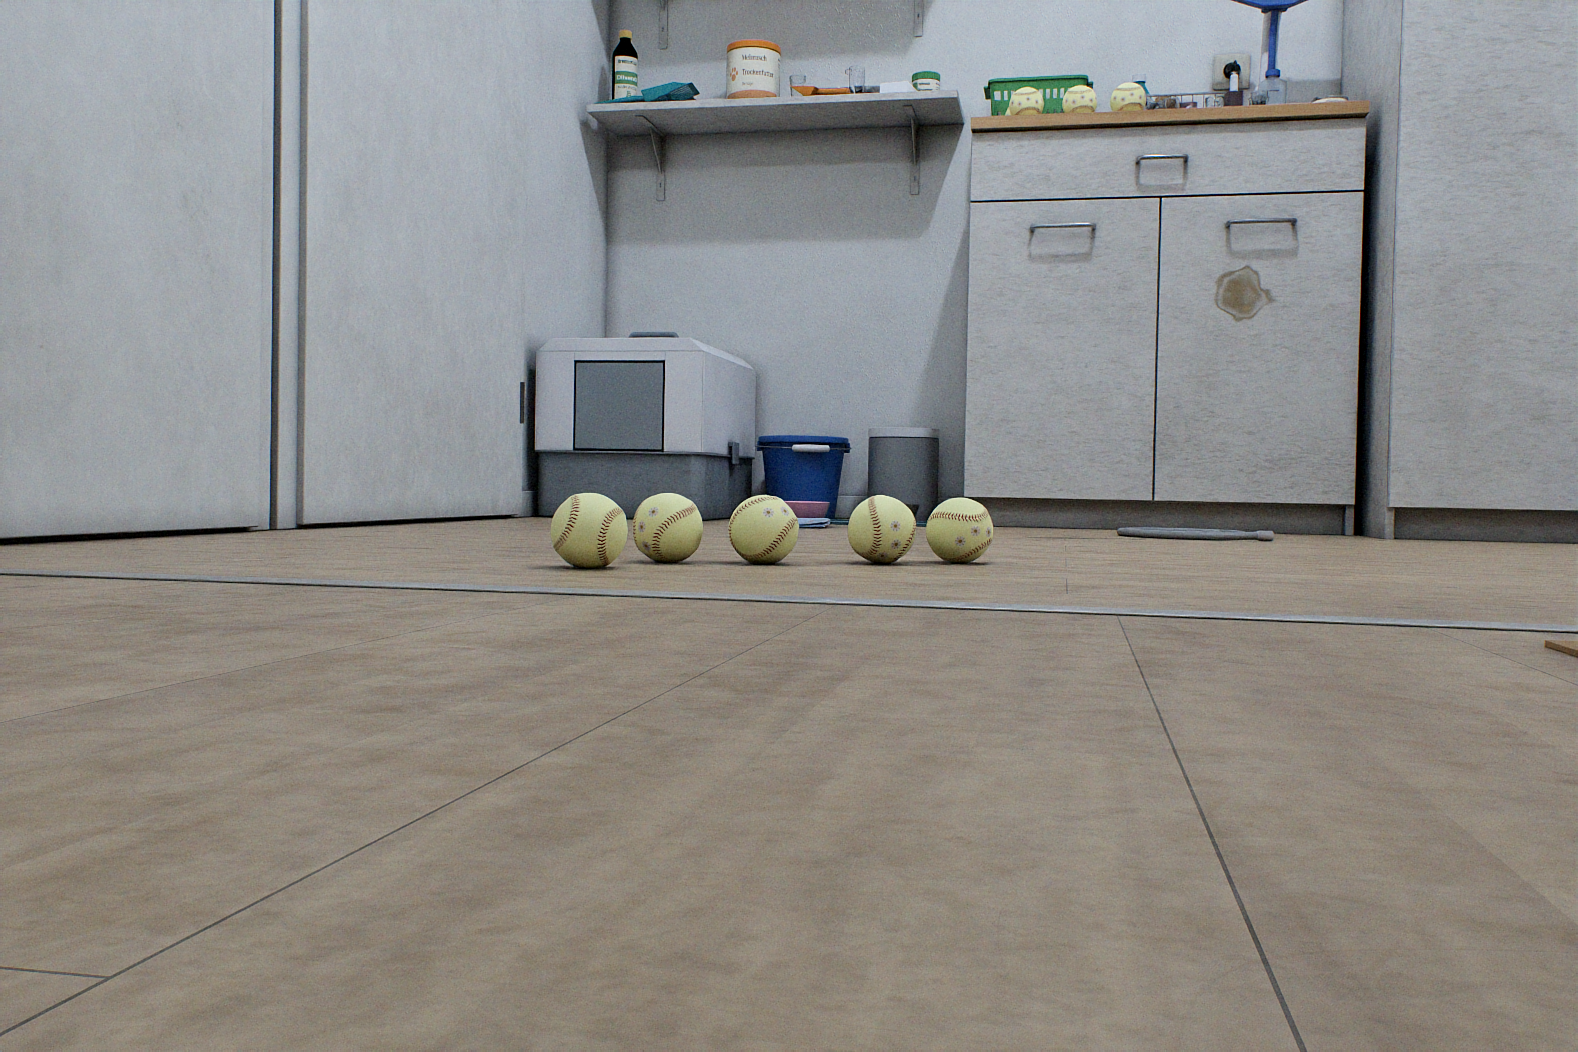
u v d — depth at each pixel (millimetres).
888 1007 220
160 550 1469
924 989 228
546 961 238
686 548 1397
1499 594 1188
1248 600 1065
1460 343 2576
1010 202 2906
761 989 227
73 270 1613
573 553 1277
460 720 472
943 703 529
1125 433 2862
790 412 3446
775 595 1000
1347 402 2772
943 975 235
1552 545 2448
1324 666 667
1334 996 230
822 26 3420
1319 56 3183
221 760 401
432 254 2508
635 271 3526
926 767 408
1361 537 2692
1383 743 464
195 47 1827
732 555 1577
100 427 1661
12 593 931
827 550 1740
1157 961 245
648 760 410
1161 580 1282
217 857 300
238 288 1928
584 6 3346
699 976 232
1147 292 2850
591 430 2993
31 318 1550
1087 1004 223
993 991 228
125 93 1695
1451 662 695
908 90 3169
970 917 267
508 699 519
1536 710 544
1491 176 2563
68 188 1603
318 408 2138
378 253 2313
